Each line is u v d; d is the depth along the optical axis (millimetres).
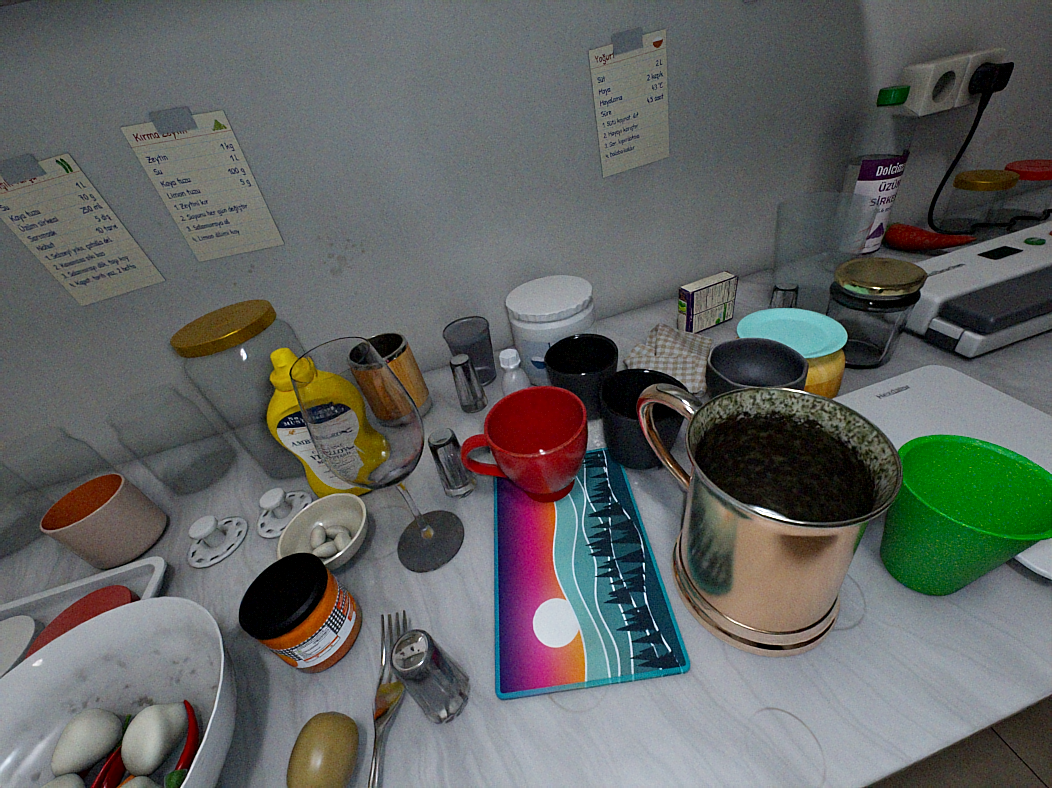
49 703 323
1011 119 727
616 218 637
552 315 521
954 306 485
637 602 340
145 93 429
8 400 551
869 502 250
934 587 297
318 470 461
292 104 465
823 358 461
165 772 301
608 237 651
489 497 459
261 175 493
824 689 277
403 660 265
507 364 513
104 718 309
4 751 302
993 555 253
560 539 398
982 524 296
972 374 473
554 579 368
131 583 444
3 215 449
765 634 288
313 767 256
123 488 463
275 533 468
